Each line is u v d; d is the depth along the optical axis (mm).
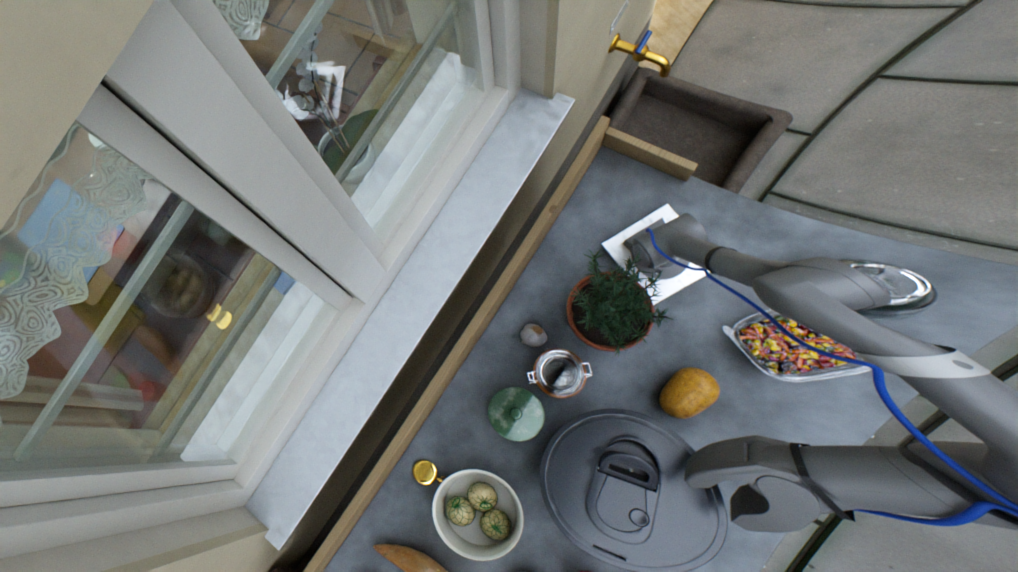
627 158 1403
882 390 837
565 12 1156
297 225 929
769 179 1958
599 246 1378
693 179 1332
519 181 1390
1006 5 1938
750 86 2053
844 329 837
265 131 738
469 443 1378
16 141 388
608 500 1125
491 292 1350
